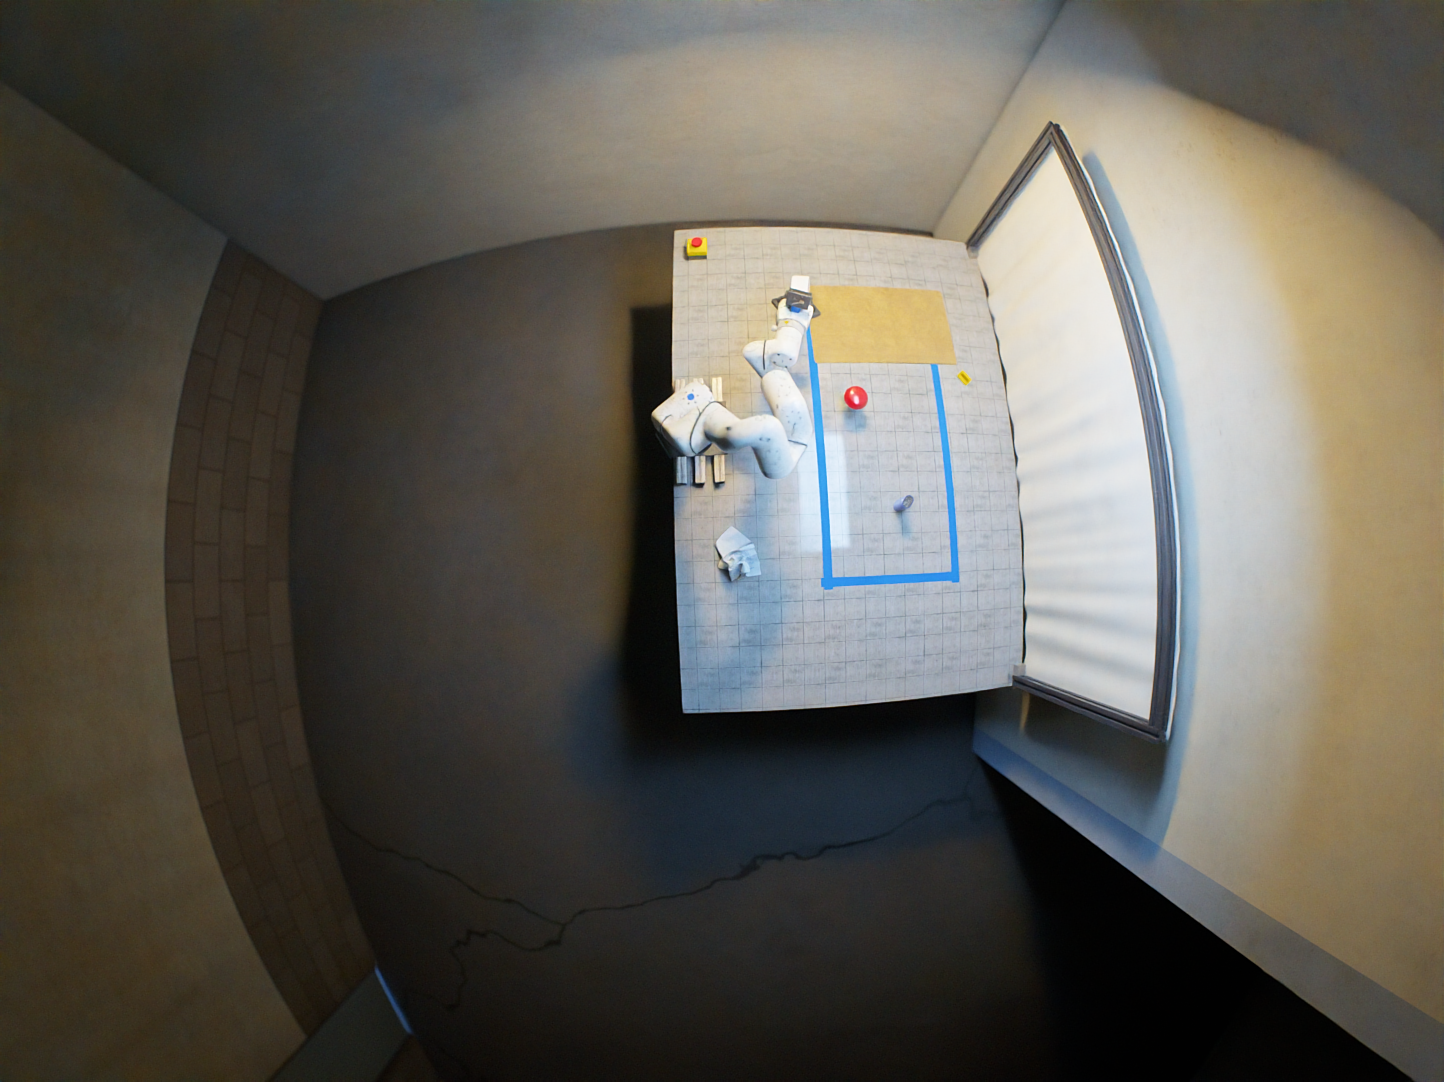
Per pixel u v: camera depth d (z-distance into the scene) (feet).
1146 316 3.339
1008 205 4.397
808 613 5.363
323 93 3.008
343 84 3.037
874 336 5.458
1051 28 2.806
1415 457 0.882
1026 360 4.943
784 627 5.358
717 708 5.327
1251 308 2.059
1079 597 4.270
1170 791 3.068
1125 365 3.256
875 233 5.525
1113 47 2.170
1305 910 1.163
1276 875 1.568
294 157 3.830
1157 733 2.798
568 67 4.069
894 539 5.390
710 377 5.449
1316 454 1.721
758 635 5.355
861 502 5.404
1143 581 3.281
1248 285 2.016
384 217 6.110
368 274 7.645
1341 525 1.543
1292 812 1.633
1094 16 2.118
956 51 3.670
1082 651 4.171
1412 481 0.925
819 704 5.329
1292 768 1.753
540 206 7.009
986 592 5.371
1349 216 0.877
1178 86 1.753
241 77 1.970
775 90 4.811
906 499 5.084
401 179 5.337
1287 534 2.058
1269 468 2.198
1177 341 3.006
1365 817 0.977
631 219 7.797
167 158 2.239
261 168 3.656
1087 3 2.076
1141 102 2.265
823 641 5.353
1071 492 4.326
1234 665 2.561
